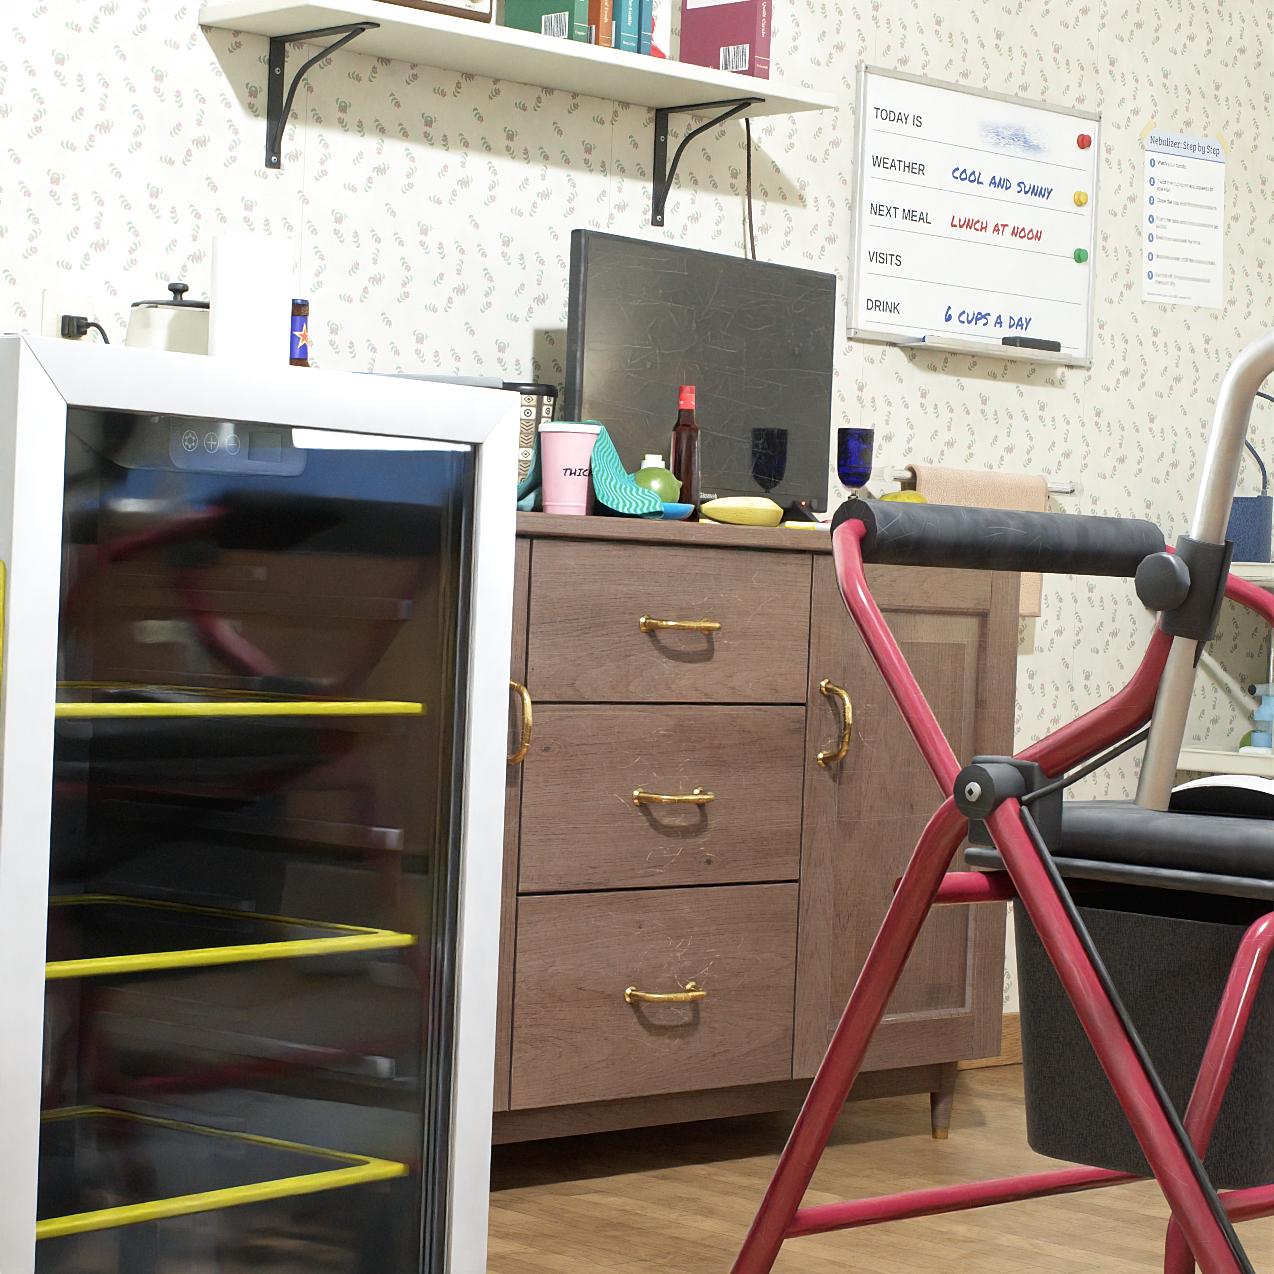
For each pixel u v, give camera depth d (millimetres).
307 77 3956
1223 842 1921
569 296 4017
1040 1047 2028
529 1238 3482
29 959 1969
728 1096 3953
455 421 2267
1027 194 4905
